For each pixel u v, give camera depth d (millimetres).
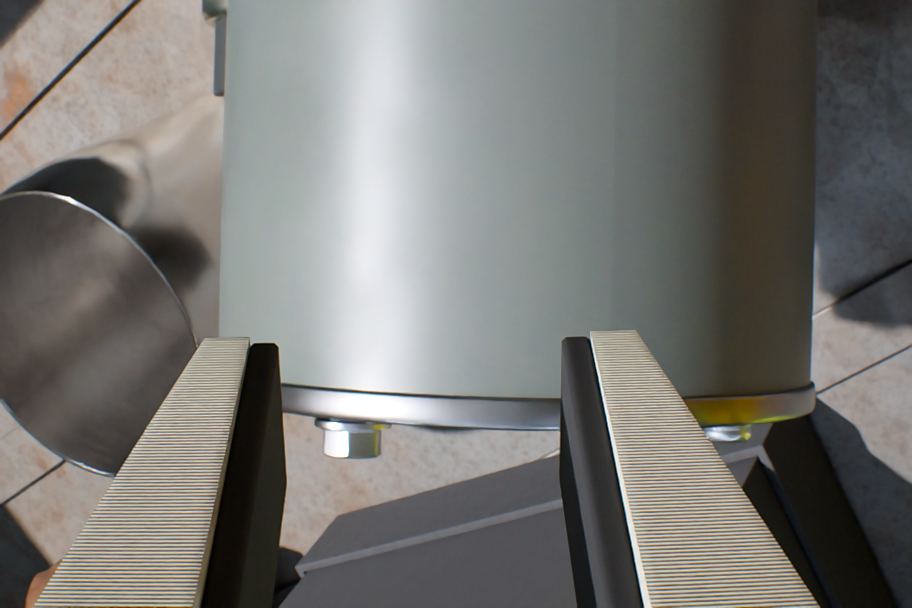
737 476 512
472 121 300
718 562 87
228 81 346
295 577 696
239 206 335
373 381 306
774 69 319
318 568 629
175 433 102
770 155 319
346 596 592
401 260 304
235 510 96
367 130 307
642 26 301
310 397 313
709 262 308
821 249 516
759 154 316
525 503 572
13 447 739
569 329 300
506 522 576
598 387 109
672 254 304
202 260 507
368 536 623
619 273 301
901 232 501
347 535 635
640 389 106
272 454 109
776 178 321
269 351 114
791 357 328
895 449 537
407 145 303
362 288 307
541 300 299
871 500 550
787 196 325
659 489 95
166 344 598
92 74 620
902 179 493
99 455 555
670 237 304
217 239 516
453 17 300
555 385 299
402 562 593
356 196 308
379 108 306
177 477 97
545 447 603
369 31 307
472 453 620
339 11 310
